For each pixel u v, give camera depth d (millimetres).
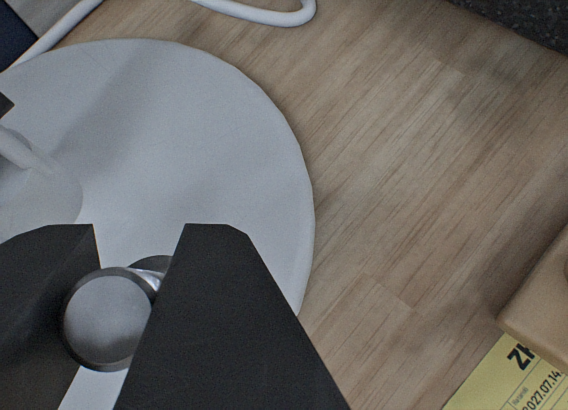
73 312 99
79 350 98
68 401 185
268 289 97
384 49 247
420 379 189
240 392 75
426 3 252
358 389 191
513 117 222
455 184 215
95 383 185
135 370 78
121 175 210
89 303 99
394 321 198
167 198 205
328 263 211
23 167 166
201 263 105
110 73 241
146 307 99
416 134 227
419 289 201
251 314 90
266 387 75
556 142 214
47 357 99
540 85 225
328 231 216
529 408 179
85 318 99
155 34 275
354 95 240
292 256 195
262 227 200
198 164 212
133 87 234
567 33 211
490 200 210
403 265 205
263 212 202
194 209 203
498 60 234
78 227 119
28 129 232
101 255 196
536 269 181
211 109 224
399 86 237
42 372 98
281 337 85
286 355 81
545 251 191
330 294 206
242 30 266
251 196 205
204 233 116
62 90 240
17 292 97
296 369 79
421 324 196
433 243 207
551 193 207
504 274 198
